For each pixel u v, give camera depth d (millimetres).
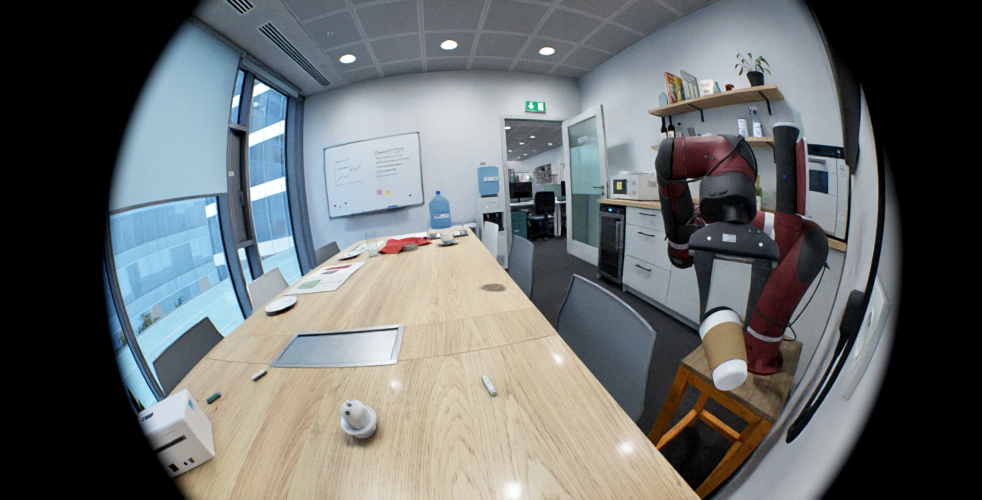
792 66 444
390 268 1056
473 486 196
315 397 304
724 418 714
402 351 462
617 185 2375
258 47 878
